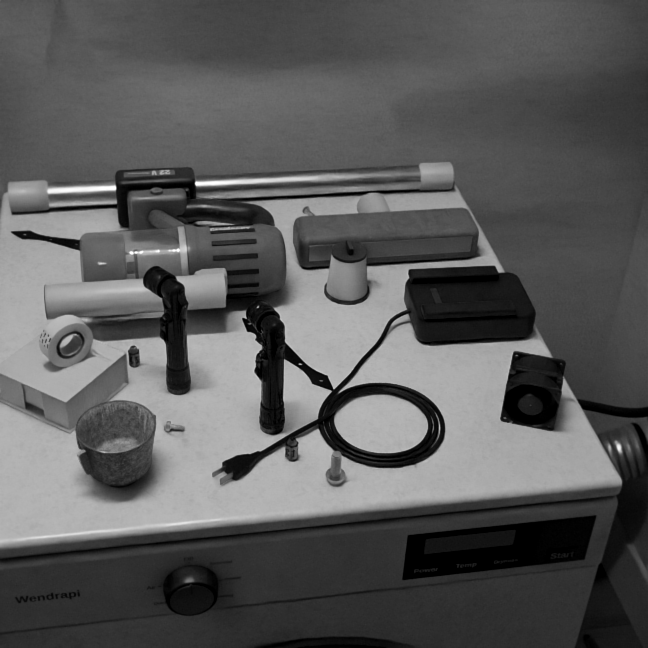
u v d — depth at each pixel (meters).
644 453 2.051
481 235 1.523
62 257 1.434
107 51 1.681
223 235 1.316
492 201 1.975
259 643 1.188
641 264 2.061
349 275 1.350
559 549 1.169
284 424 1.180
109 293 1.249
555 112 1.886
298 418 1.189
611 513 1.151
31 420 1.169
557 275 2.105
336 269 1.353
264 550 1.090
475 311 1.284
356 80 1.784
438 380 1.253
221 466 1.123
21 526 1.044
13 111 1.713
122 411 1.106
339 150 1.857
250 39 1.710
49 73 1.686
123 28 1.664
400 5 1.720
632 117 1.920
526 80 1.839
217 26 1.688
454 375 1.262
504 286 1.347
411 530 1.111
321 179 1.572
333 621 1.188
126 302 1.253
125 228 1.500
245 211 1.448
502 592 1.210
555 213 2.016
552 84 1.852
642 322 2.075
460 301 1.316
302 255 1.417
